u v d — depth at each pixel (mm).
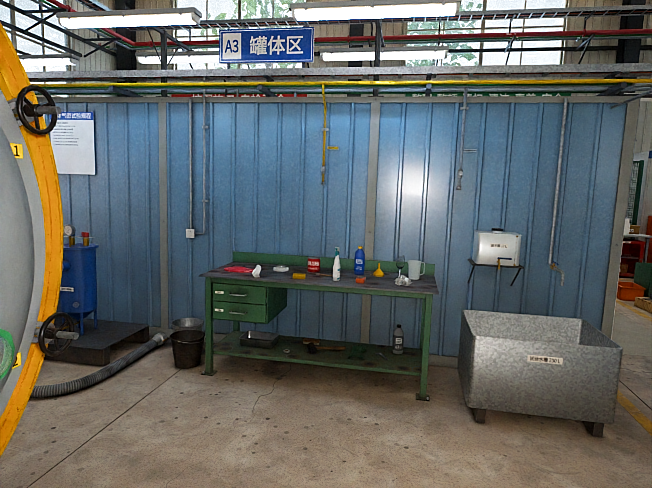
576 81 3451
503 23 12666
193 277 4450
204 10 14205
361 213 4066
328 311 4233
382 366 3543
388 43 12468
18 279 1123
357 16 3364
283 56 4038
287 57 4033
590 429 3012
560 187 3726
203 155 4233
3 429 1633
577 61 12335
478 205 3857
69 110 4486
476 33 11624
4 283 1059
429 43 13089
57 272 1810
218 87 4054
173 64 14458
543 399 3000
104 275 4634
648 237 8725
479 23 12780
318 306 4245
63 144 4521
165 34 4229
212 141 4235
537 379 2992
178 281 4486
